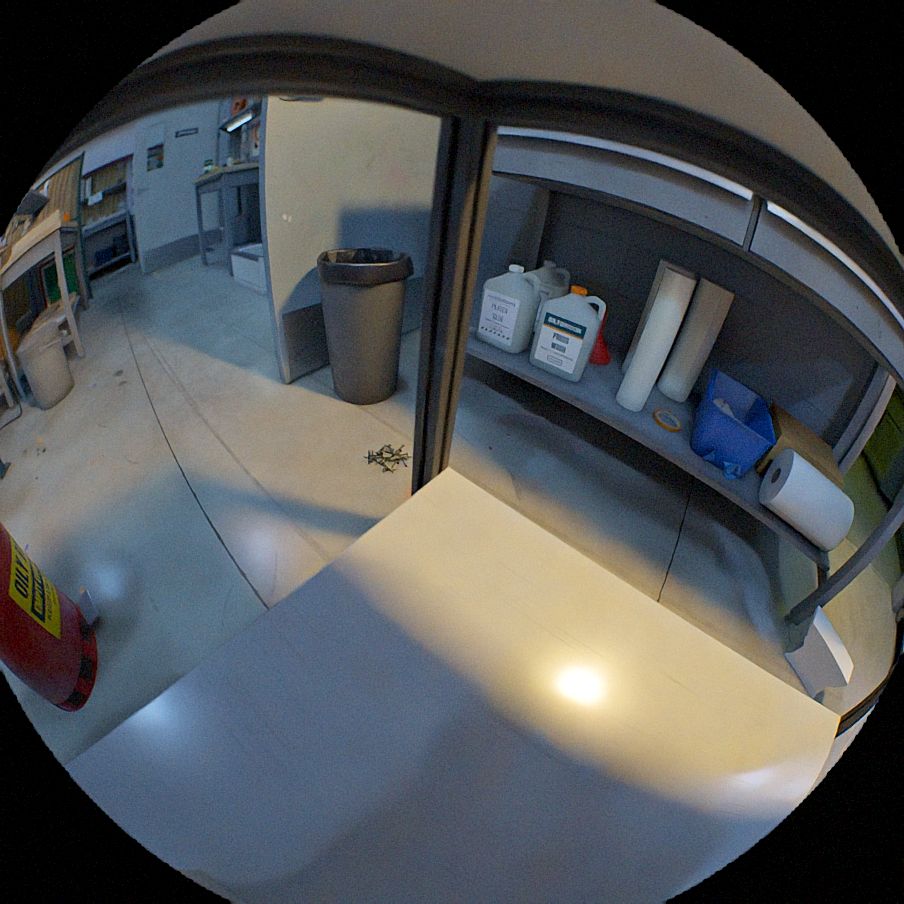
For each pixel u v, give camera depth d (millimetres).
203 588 615
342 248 1046
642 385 875
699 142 151
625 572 769
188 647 514
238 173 1704
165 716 258
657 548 827
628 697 357
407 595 451
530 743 317
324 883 150
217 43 59
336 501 842
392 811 245
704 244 857
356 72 147
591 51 107
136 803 132
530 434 1119
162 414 1001
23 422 842
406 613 432
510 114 230
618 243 1066
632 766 283
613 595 473
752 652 585
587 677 380
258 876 128
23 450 732
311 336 1152
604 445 1124
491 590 469
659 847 176
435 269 389
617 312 1213
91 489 717
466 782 279
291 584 666
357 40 123
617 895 119
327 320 953
